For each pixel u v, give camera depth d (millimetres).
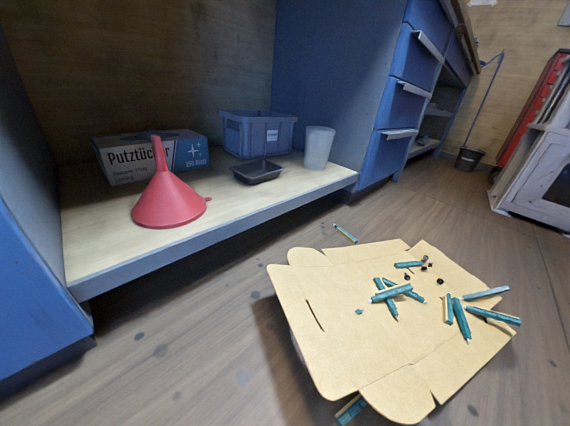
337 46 760
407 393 301
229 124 887
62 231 369
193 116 879
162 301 465
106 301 444
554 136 882
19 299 224
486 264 711
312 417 320
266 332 434
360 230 814
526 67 1600
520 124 1348
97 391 309
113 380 326
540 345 455
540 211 1003
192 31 737
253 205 535
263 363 382
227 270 568
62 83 559
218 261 592
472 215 1055
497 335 463
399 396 292
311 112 938
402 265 620
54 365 319
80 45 551
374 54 684
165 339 396
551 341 466
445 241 812
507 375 394
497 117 1842
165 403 312
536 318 524
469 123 2006
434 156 2240
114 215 432
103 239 366
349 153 872
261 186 640
